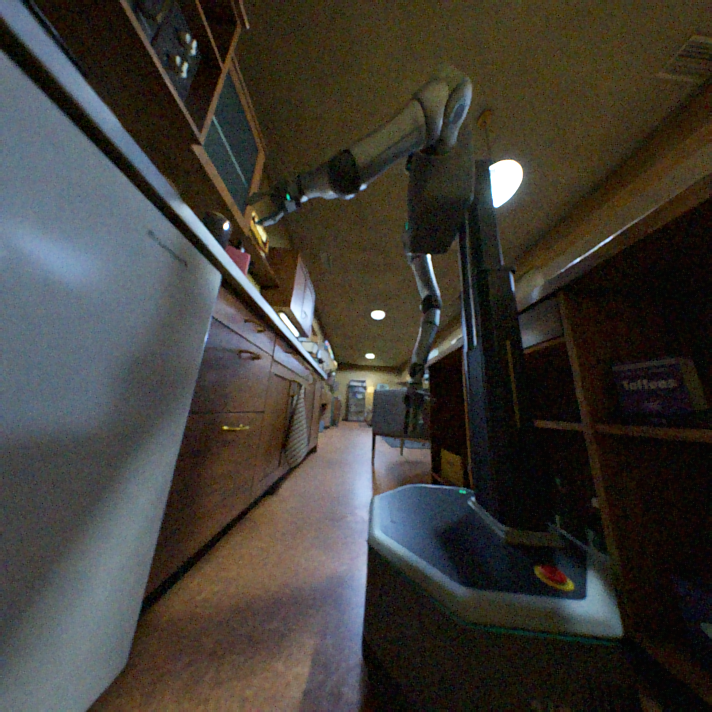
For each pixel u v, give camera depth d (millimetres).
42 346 245
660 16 1093
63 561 274
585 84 1326
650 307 603
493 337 529
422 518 490
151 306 371
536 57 1237
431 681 285
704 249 440
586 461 842
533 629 262
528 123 1514
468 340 630
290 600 548
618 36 1156
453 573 325
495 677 254
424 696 288
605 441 501
